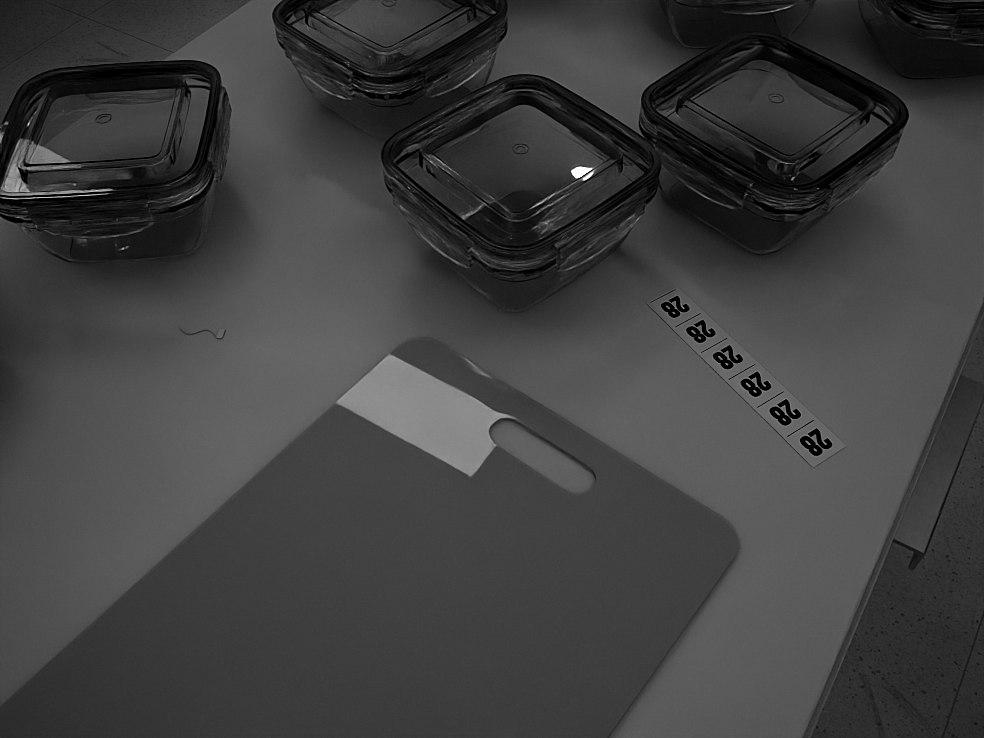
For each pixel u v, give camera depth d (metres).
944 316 0.627
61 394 0.594
